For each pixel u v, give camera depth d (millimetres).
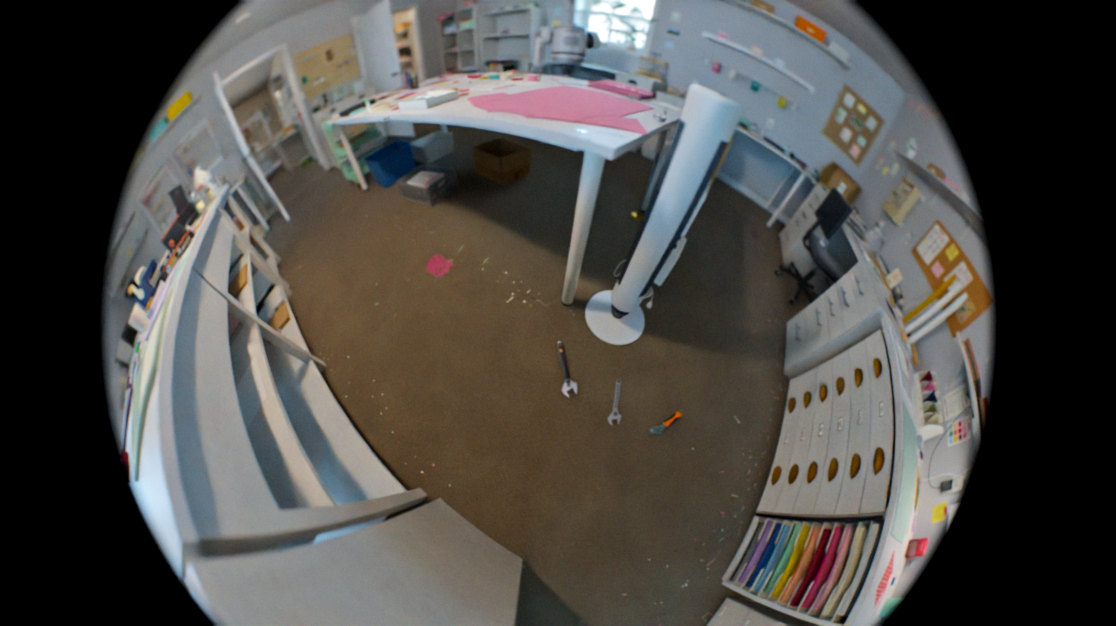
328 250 1355
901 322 370
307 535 206
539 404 970
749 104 1307
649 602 547
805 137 1110
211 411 154
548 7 1347
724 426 931
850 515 221
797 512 454
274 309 930
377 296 1176
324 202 1703
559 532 728
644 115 676
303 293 1168
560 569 649
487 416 935
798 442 685
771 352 1127
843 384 554
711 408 974
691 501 775
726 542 655
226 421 186
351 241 1393
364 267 1275
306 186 1981
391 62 1404
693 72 1403
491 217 1495
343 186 1828
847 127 630
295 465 348
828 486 388
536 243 1390
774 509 579
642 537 711
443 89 897
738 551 614
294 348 744
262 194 1447
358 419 867
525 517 753
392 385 960
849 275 652
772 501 620
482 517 741
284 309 938
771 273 1464
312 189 1903
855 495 246
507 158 1520
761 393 1006
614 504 785
